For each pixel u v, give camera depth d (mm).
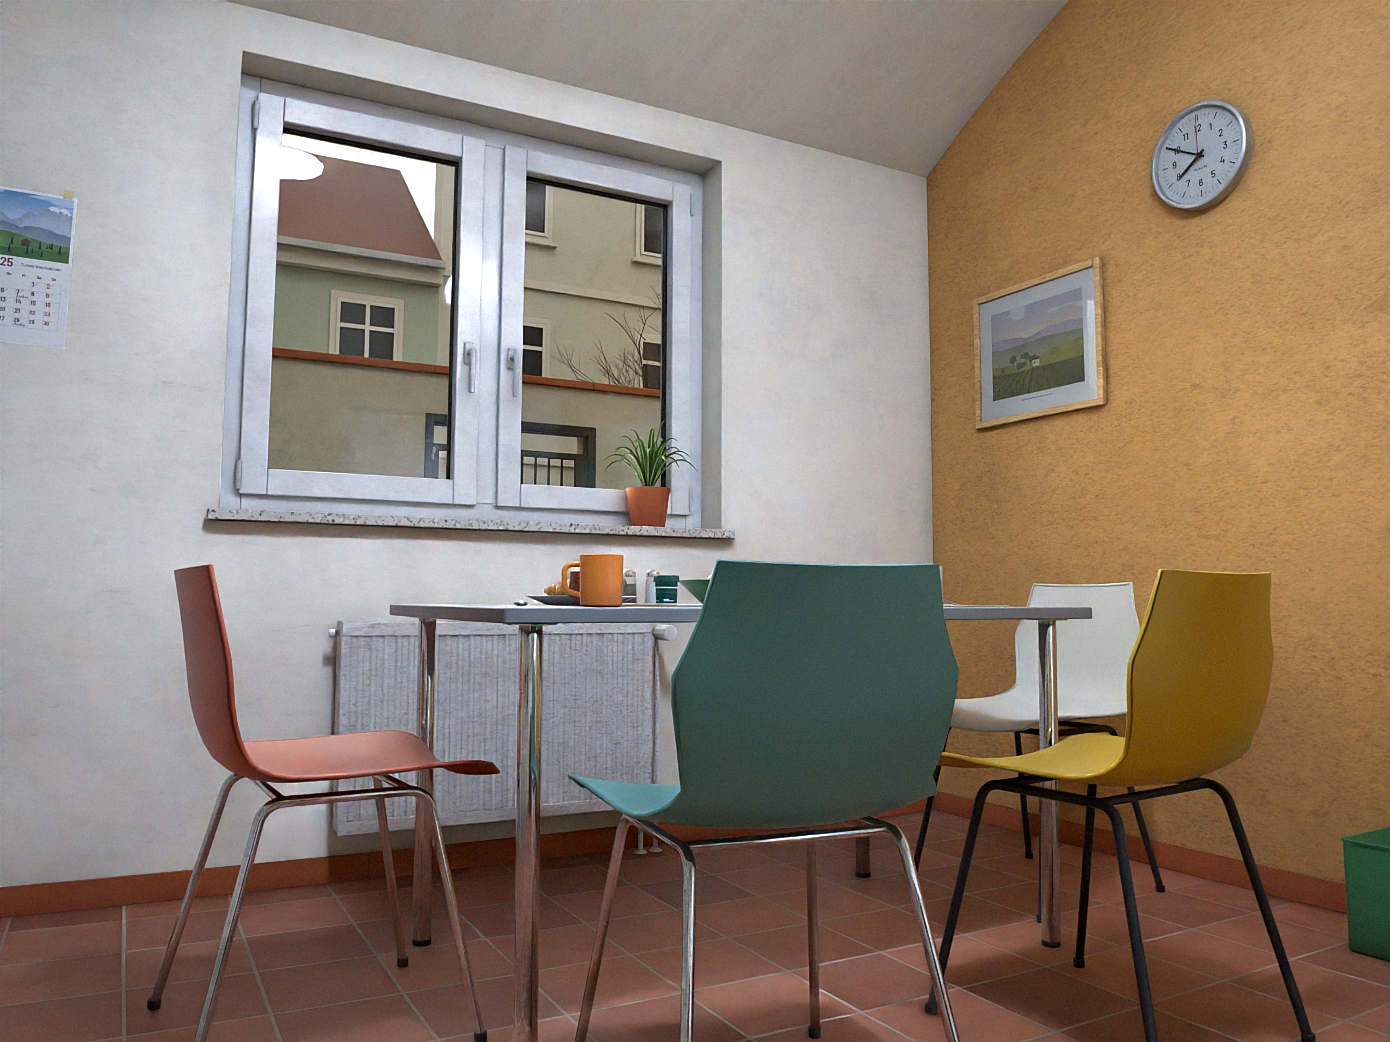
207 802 2578
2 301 2431
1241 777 2691
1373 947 2117
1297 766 2560
